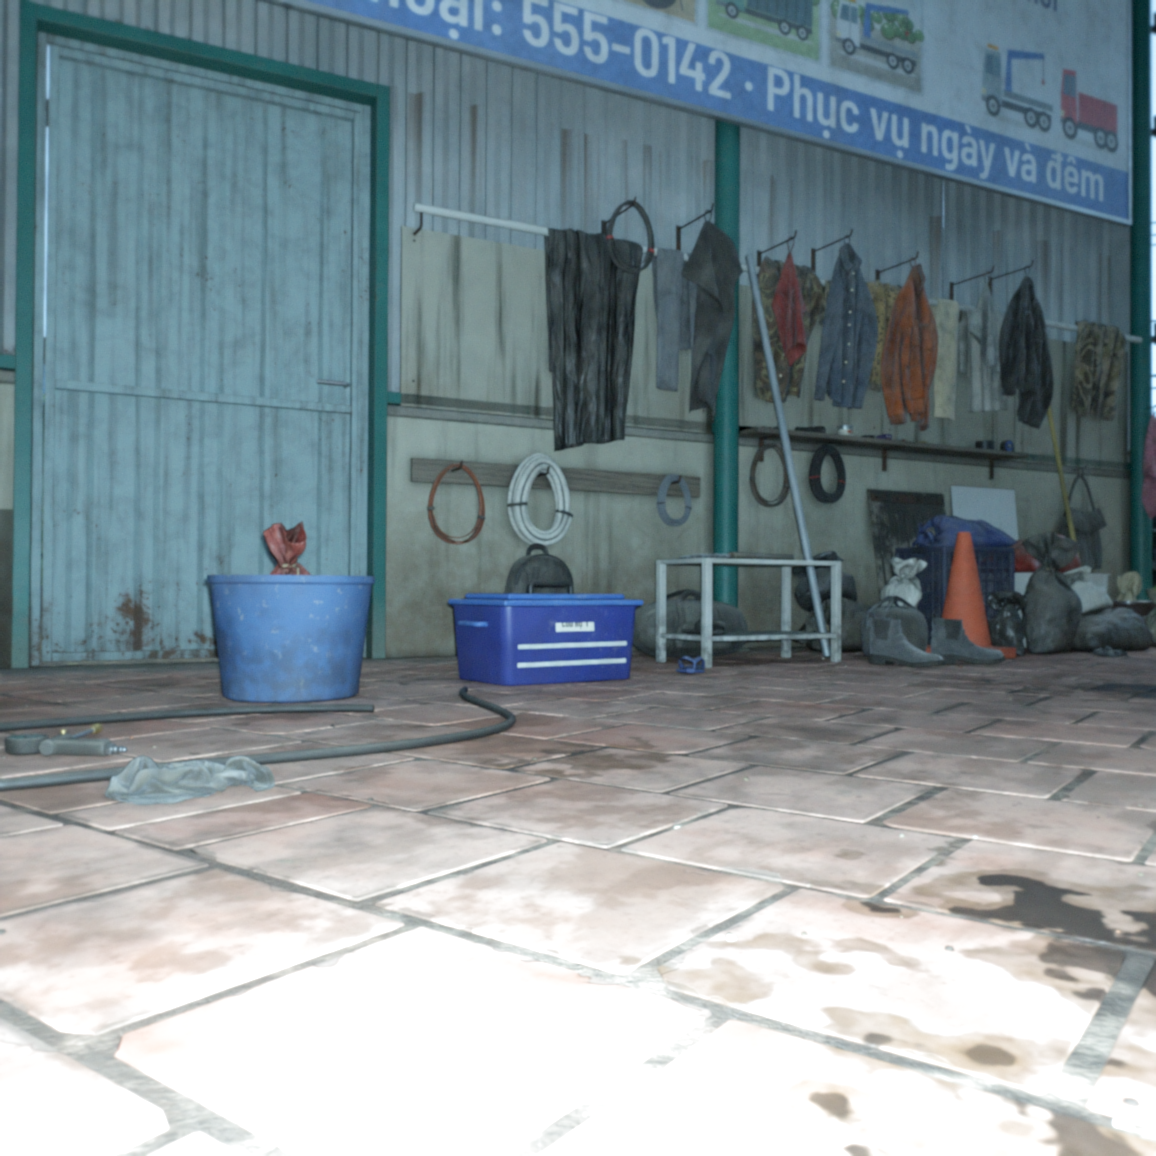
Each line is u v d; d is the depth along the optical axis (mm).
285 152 3746
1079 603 4272
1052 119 5283
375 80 3868
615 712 2166
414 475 3818
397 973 693
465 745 1704
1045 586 4272
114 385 3448
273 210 3736
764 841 1064
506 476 3990
